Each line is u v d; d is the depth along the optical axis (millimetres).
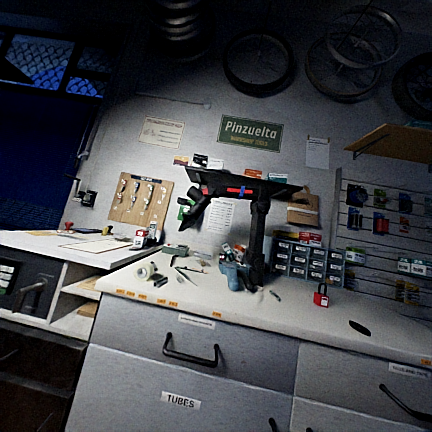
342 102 844
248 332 251
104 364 250
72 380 311
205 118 854
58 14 995
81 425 239
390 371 237
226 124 840
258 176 654
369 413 230
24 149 893
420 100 791
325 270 547
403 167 781
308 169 794
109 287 253
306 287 472
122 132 856
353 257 649
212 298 273
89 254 371
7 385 314
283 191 623
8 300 365
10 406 308
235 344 249
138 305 262
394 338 259
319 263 548
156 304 247
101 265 345
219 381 242
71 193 813
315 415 232
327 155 799
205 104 829
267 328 237
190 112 862
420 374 235
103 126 865
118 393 244
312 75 774
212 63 905
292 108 847
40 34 1099
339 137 815
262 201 402
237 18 948
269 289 384
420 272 600
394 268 684
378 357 240
